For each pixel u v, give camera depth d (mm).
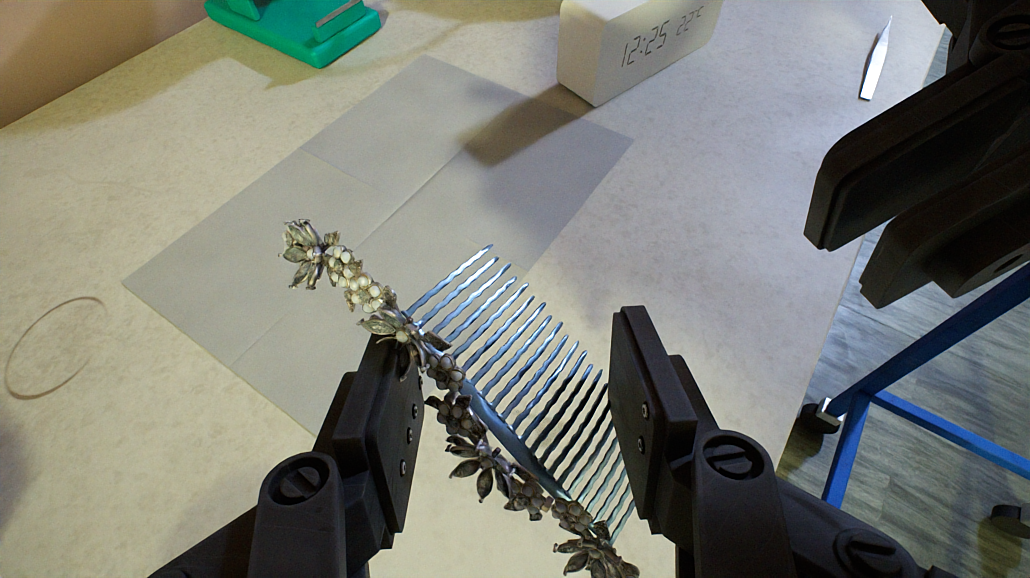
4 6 376
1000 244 90
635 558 227
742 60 435
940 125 96
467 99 409
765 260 317
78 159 375
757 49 444
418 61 438
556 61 437
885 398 847
